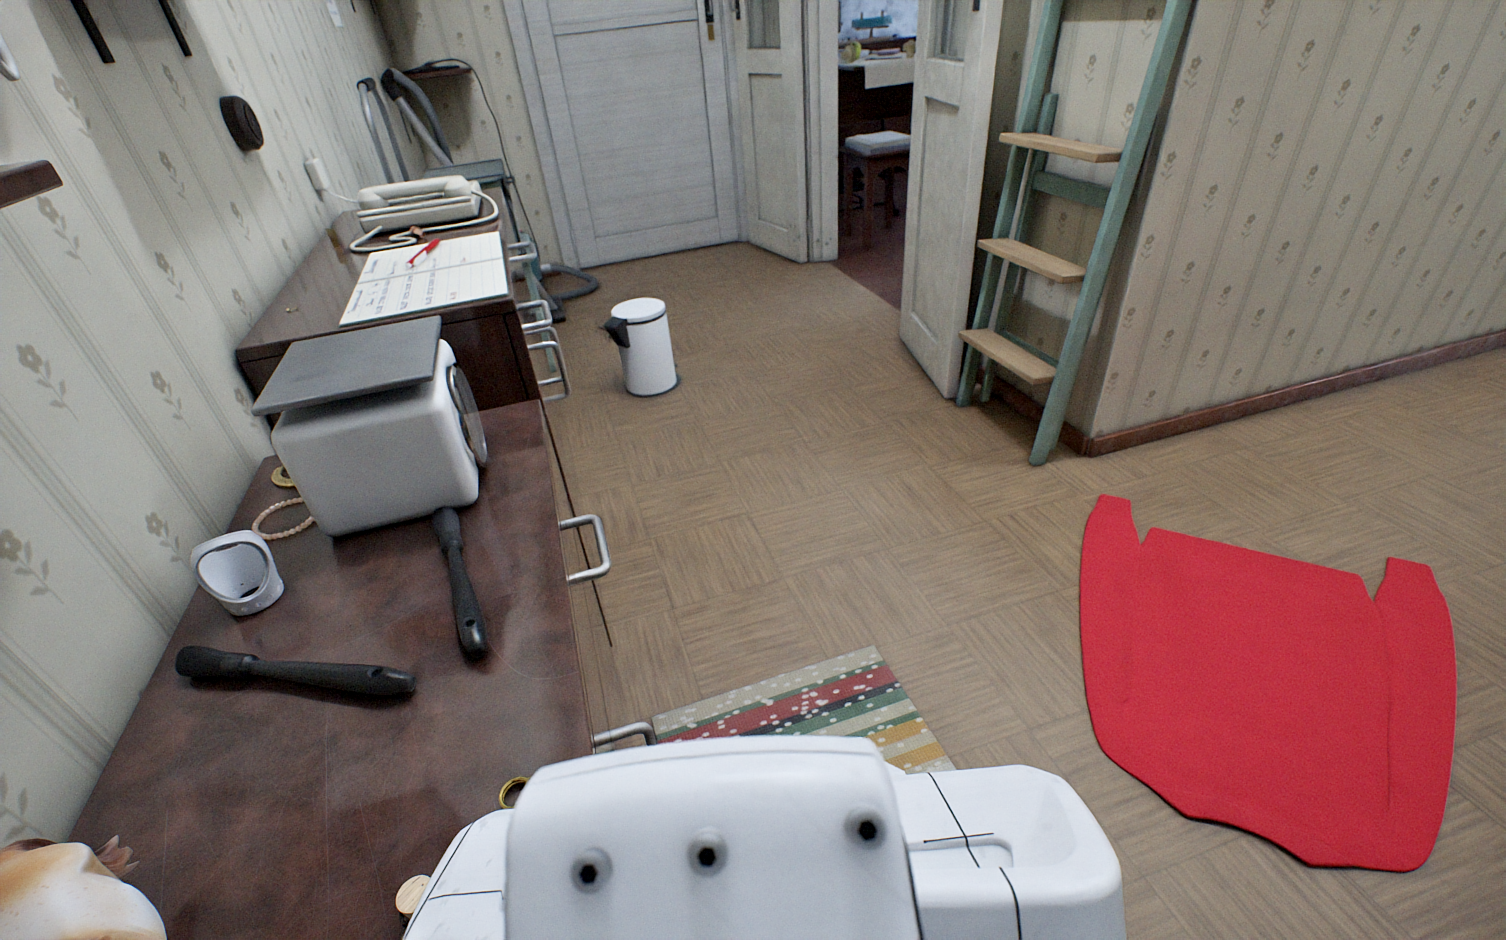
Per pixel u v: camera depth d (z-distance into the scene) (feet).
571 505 3.501
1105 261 4.767
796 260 10.524
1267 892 2.986
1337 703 3.657
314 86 4.891
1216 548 4.701
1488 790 3.251
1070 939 0.517
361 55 6.976
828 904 0.334
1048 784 0.687
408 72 8.569
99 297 1.987
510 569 1.989
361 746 1.535
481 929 0.586
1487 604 4.133
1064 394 5.341
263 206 3.390
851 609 4.571
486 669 1.686
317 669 1.654
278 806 1.432
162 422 2.136
